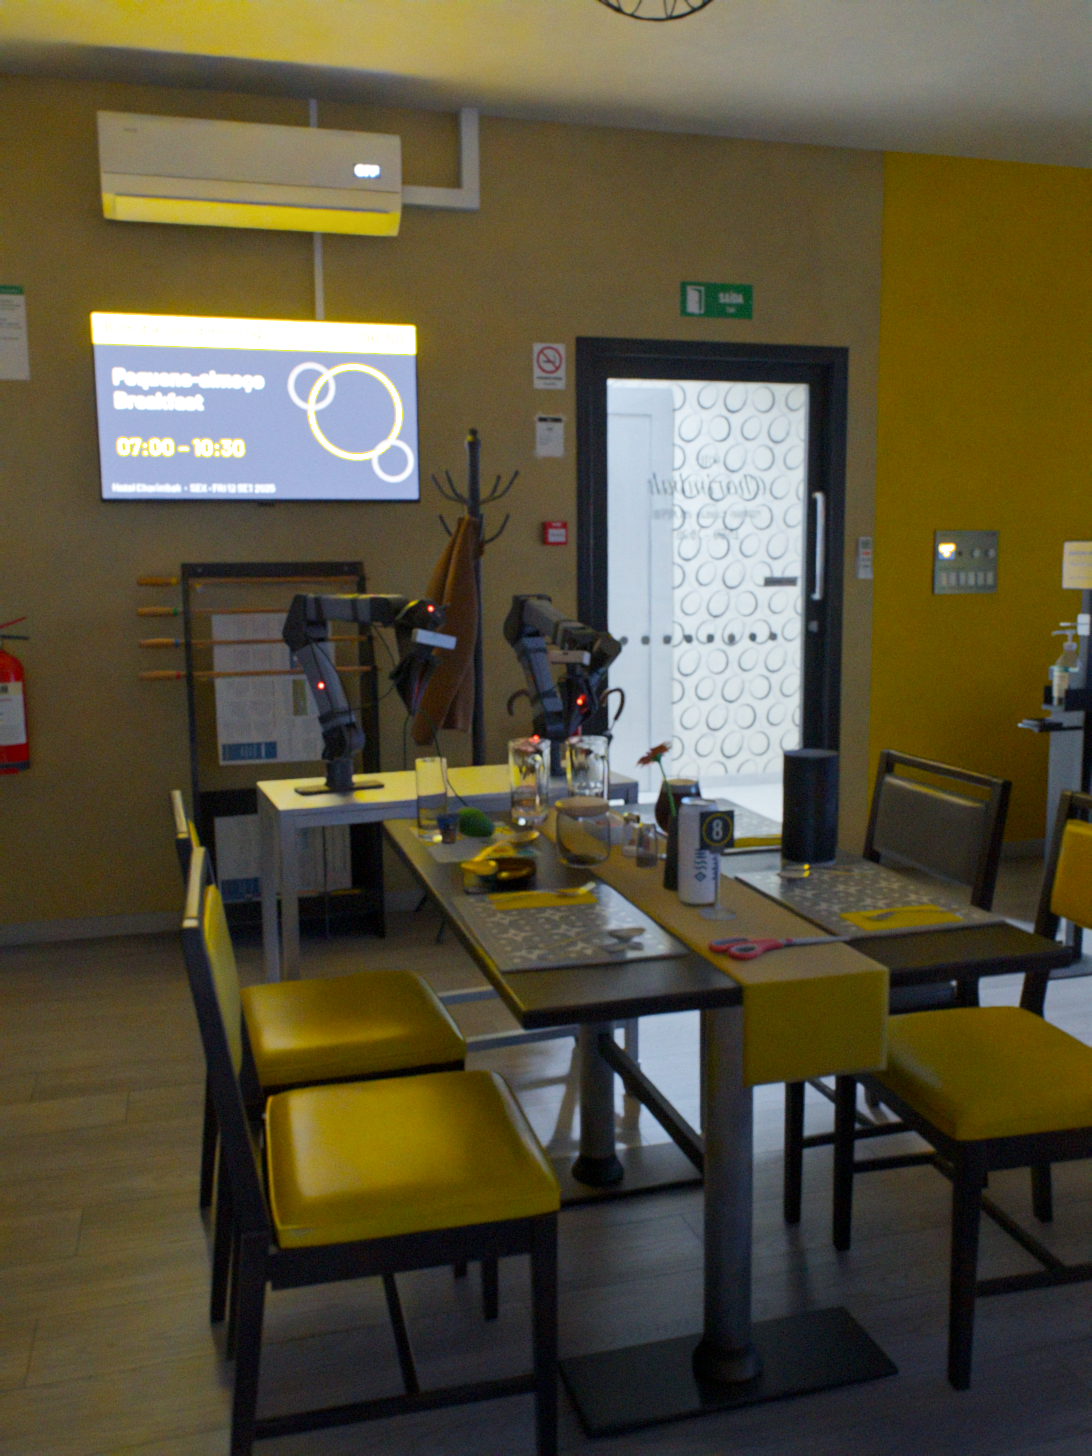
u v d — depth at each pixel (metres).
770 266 4.757
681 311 4.681
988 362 5.065
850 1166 2.330
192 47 3.790
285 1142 1.829
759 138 4.669
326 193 4.091
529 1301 2.210
